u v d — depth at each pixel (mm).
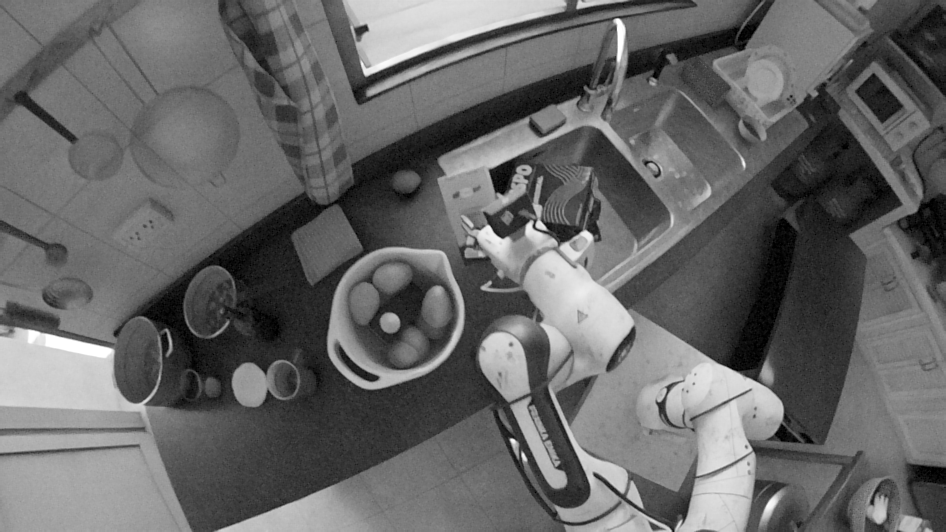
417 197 863
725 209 850
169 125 430
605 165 1000
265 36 346
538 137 918
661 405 723
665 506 1291
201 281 734
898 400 1194
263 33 341
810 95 1077
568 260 502
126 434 1200
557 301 486
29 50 185
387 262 682
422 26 643
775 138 962
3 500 446
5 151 230
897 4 749
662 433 801
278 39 366
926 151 935
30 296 403
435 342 735
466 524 1313
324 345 747
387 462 1415
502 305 773
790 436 1170
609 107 657
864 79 979
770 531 773
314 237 816
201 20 332
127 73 311
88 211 413
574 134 955
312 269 794
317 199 670
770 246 1731
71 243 421
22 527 455
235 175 623
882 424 1263
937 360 913
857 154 1408
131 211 492
